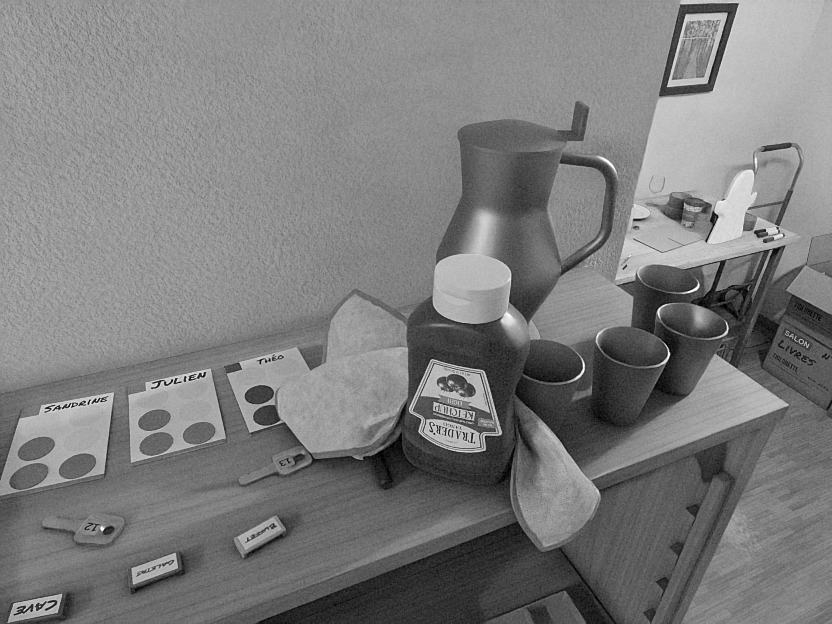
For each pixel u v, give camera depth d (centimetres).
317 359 56.1
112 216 48.7
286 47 47.7
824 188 291.8
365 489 43.1
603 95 62.8
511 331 36.9
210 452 45.8
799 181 302.5
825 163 289.0
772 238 249.9
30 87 42.1
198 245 52.9
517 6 53.9
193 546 38.8
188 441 46.5
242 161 50.8
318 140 52.6
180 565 37.0
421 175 58.6
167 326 55.6
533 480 43.7
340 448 44.0
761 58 276.6
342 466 44.9
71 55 42.1
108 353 54.5
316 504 41.9
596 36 58.9
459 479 43.4
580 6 56.5
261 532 39.1
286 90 49.3
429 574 86.1
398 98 53.7
